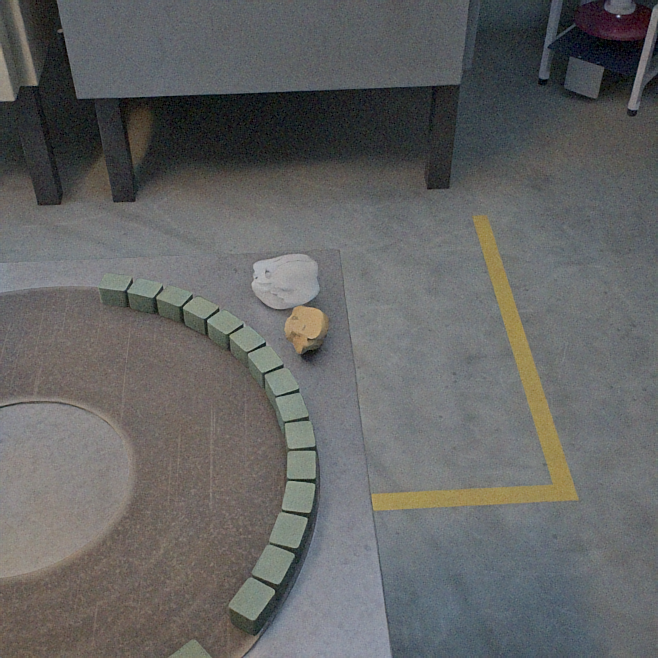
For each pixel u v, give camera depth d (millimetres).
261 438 909
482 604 1707
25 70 2293
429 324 2234
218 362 983
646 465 1930
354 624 772
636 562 1768
